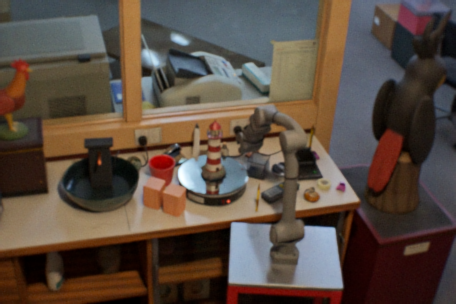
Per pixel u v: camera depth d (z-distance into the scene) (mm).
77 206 2470
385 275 2822
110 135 2722
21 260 2472
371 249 2773
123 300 2993
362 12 6529
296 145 2057
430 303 3052
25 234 2319
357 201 2579
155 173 2547
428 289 2981
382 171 2735
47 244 2282
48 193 2526
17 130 2410
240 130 2842
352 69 5402
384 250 2725
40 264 2690
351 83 5187
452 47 4129
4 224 2358
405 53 5399
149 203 2475
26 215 2408
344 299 3108
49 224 2373
